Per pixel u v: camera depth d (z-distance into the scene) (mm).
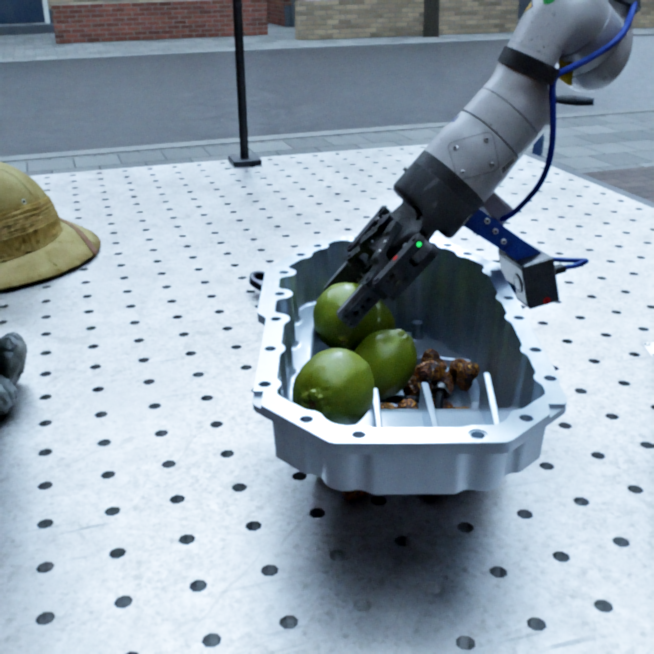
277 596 543
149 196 1460
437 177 716
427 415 586
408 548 586
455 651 498
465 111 732
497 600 538
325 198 1437
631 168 5106
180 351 884
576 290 1035
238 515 623
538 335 913
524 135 714
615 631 511
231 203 1413
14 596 544
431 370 758
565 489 649
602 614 525
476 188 720
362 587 550
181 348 890
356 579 558
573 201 1409
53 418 757
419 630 515
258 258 1154
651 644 501
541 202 1404
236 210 1374
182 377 829
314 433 510
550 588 547
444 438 504
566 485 654
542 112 710
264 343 630
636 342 894
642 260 1134
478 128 711
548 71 686
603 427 734
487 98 715
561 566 567
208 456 697
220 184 1533
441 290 848
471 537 597
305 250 828
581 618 522
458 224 735
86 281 1081
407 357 730
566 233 1247
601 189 1480
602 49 692
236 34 1578
